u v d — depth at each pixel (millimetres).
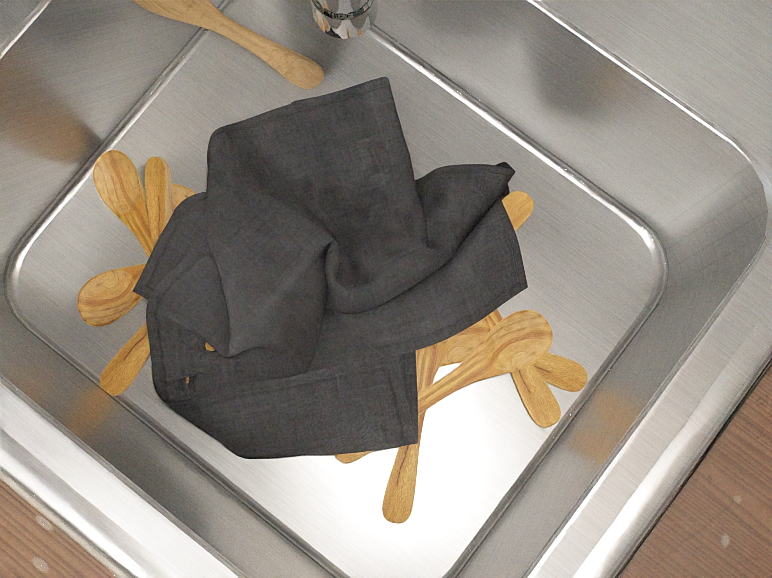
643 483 579
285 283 704
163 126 799
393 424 724
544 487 679
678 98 618
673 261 760
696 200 695
